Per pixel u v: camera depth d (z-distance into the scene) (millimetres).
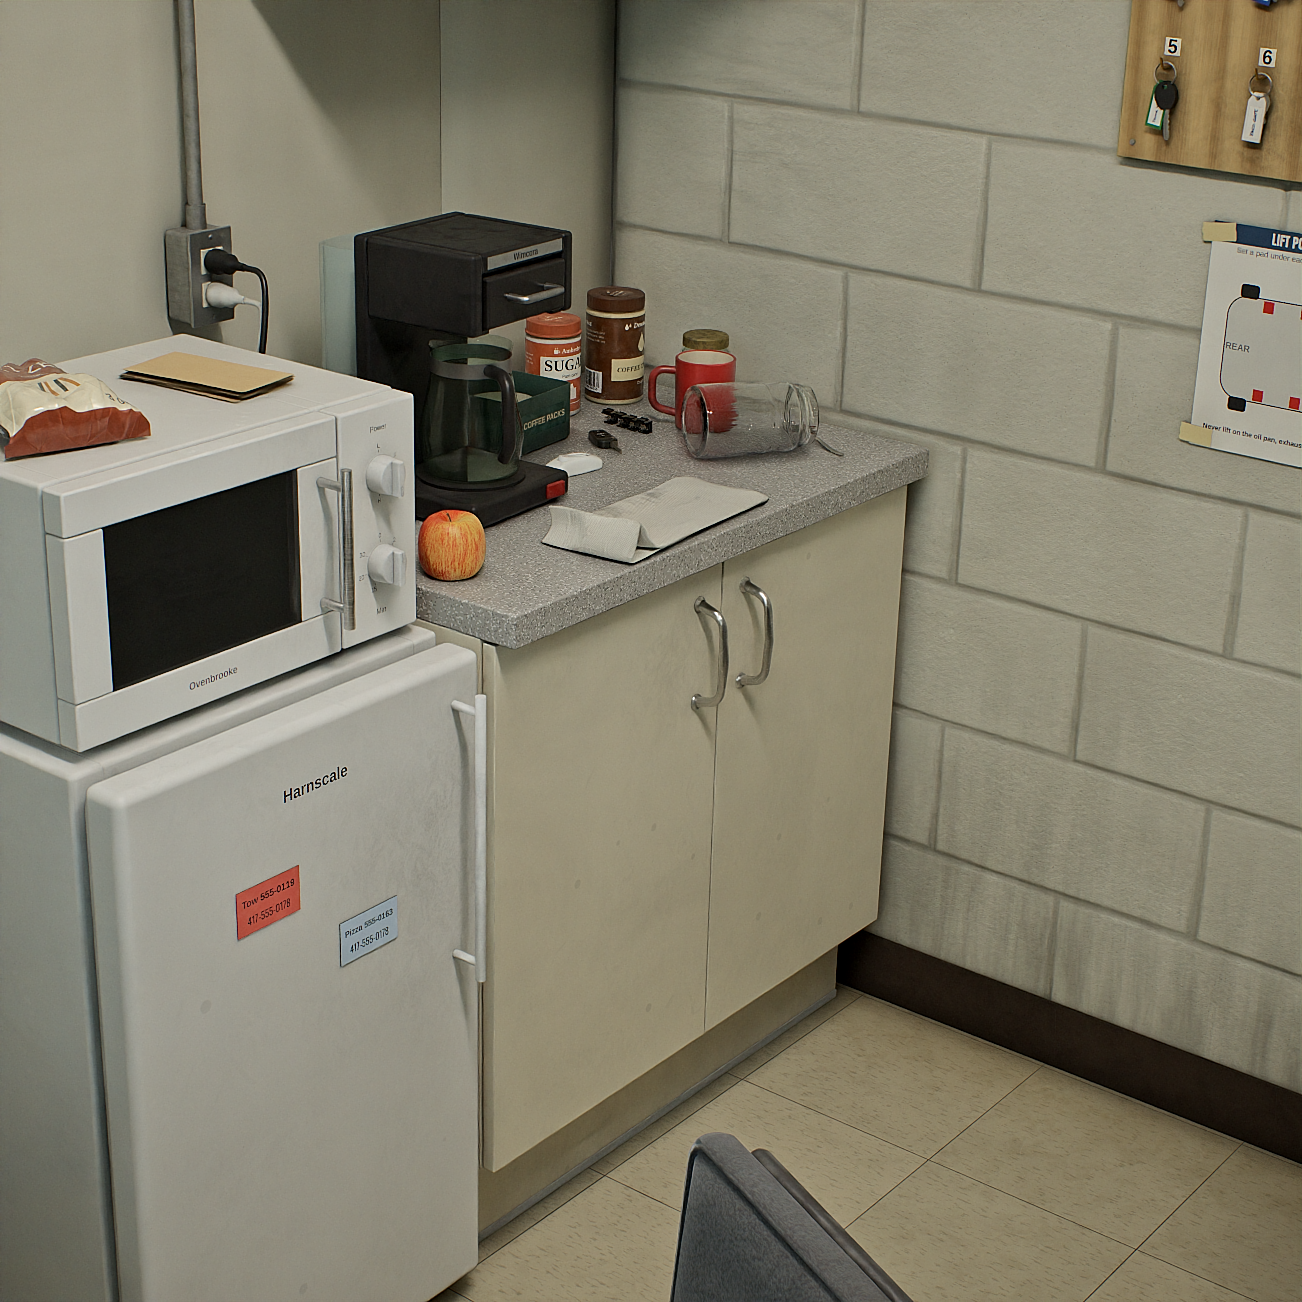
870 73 3092
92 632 2189
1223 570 2979
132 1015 2255
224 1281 2458
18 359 2650
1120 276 2952
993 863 3331
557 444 3118
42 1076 2377
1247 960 3122
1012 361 3082
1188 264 2892
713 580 2872
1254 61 2749
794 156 3201
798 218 3225
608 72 3338
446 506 2777
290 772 2342
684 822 2957
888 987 3509
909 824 3404
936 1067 3351
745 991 3185
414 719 2473
